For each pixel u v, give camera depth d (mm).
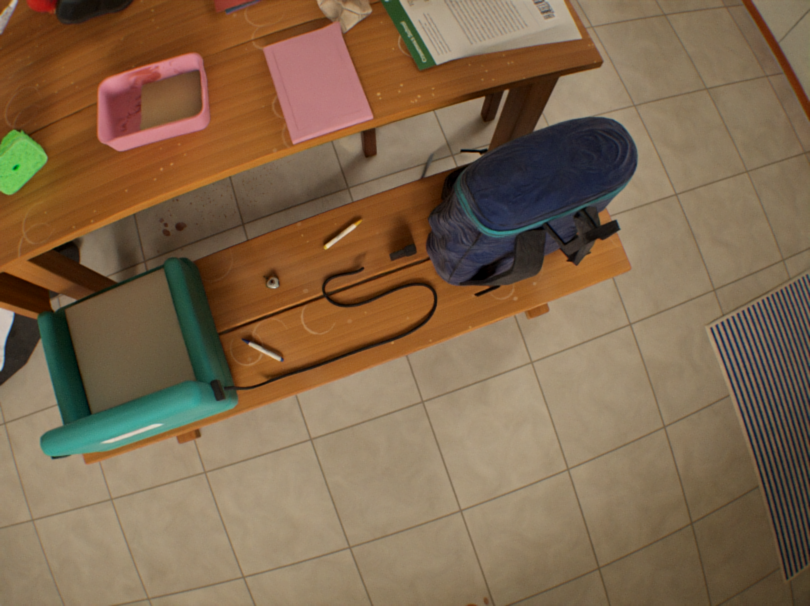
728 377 1633
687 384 1637
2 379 1559
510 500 1591
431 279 1224
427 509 1589
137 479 1597
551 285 1223
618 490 1593
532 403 1632
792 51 1637
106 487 1592
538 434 1619
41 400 1629
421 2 988
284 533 1578
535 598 1547
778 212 1720
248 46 982
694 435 1614
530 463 1607
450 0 989
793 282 1677
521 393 1636
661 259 1693
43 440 910
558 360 1649
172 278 1062
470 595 1550
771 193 1730
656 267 1689
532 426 1622
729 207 1720
